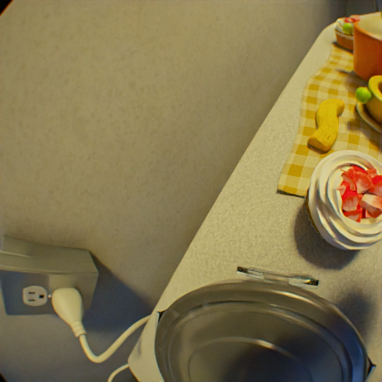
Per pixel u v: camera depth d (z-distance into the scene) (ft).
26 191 0.243
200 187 1.039
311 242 0.390
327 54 0.554
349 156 0.269
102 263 0.601
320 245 0.379
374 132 0.394
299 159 0.464
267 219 0.449
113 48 0.295
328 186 0.251
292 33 1.003
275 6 0.667
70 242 0.432
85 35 0.199
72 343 0.447
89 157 0.415
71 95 0.274
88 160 0.416
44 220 0.320
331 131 0.408
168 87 0.543
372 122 0.365
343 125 0.441
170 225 0.947
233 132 1.061
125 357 1.028
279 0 0.648
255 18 0.635
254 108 1.129
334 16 1.729
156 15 0.316
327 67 0.522
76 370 0.438
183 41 0.463
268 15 0.685
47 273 0.259
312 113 0.491
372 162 0.255
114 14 0.217
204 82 0.669
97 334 0.642
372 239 0.231
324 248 0.373
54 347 0.317
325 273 0.353
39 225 0.304
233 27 0.583
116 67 0.343
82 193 0.435
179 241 1.098
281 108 0.542
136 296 0.907
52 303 0.269
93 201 0.486
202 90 0.687
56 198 0.349
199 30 0.477
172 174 0.794
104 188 0.511
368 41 0.270
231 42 0.639
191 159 0.860
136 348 0.453
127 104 0.448
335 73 0.504
